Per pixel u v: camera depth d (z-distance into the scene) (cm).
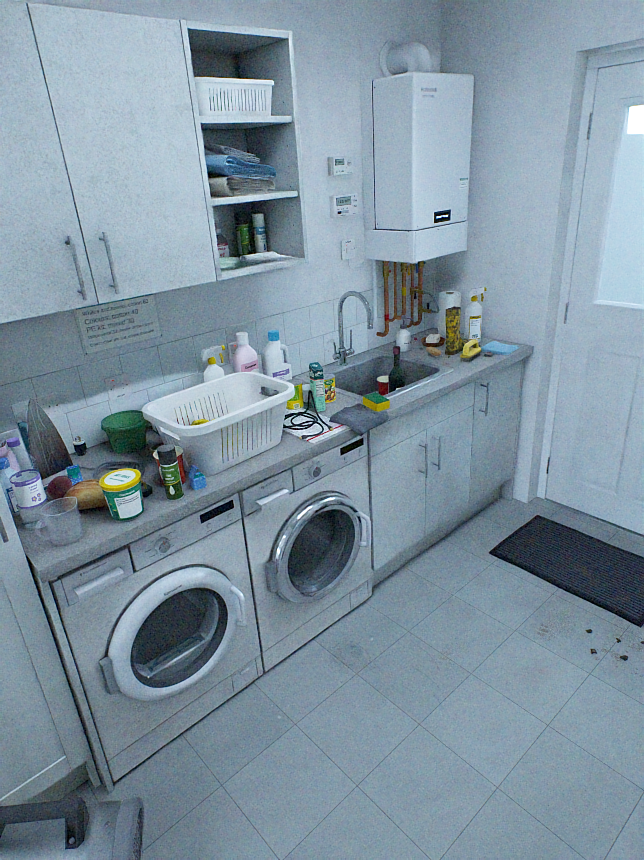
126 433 198.3
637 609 242.6
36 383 191.0
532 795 177.3
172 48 161.1
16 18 136.4
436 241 262.5
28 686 160.4
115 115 155.9
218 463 183.5
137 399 216.6
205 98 174.7
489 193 277.7
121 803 151.7
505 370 280.4
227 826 174.4
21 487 156.4
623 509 290.8
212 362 223.2
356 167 257.9
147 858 168.1
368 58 246.1
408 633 238.9
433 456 258.7
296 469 203.1
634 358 263.6
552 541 287.4
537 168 257.3
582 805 174.0
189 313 222.2
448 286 312.2
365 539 243.1
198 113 170.8
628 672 215.7
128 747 187.5
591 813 171.9
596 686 210.9
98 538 156.3
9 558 146.3
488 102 264.1
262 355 238.6
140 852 157.9
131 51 154.4
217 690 208.0
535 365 289.2
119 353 207.9
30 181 146.9
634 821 169.4
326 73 234.2
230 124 187.0
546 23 236.7
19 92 140.5
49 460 180.6
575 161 254.2
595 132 245.1
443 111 242.4
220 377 226.1
